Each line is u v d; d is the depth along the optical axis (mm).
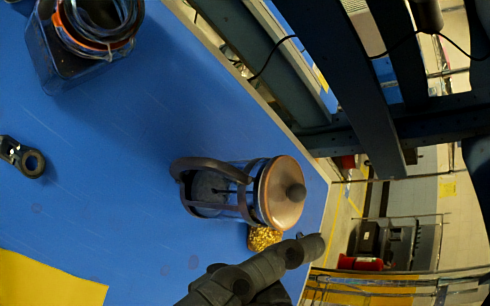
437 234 2761
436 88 3178
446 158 3265
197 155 489
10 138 264
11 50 279
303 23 424
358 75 467
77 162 338
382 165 671
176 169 384
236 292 138
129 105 407
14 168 271
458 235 2499
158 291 387
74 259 306
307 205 740
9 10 274
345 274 1451
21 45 290
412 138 571
